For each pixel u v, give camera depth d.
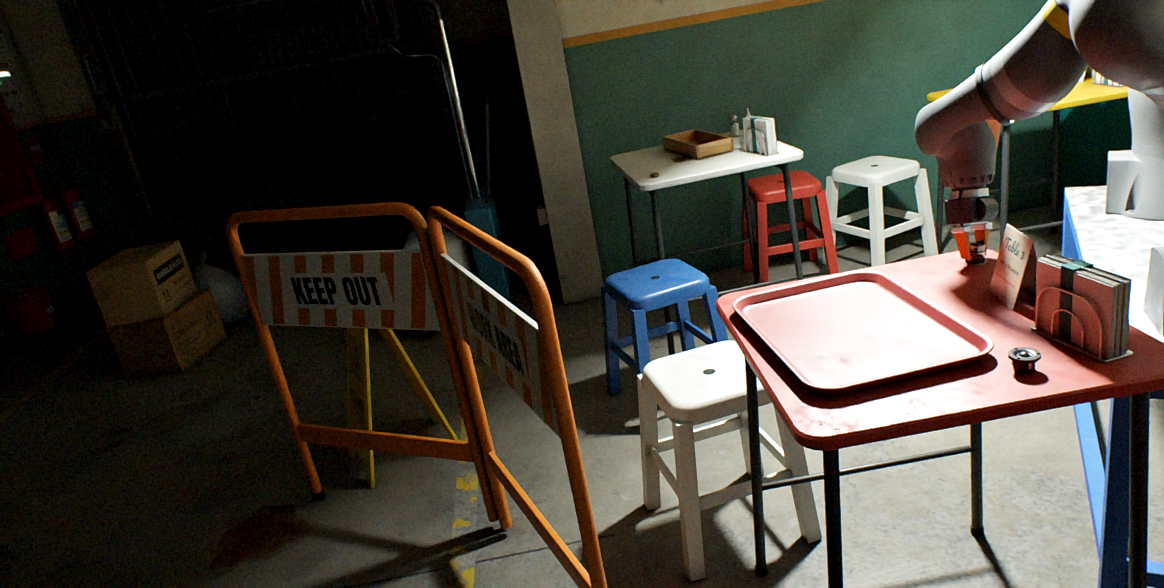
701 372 1.964
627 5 3.436
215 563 2.323
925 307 1.436
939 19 3.573
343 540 2.325
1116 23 1.166
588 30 3.455
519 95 5.961
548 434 2.693
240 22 8.088
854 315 1.482
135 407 3.516
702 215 3.777
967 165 1.565
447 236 3.619
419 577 2.112
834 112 3.670
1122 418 1.447
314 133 8.524
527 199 5.910
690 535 1.887
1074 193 2.324
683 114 3.611
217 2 5.495
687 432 1.823
